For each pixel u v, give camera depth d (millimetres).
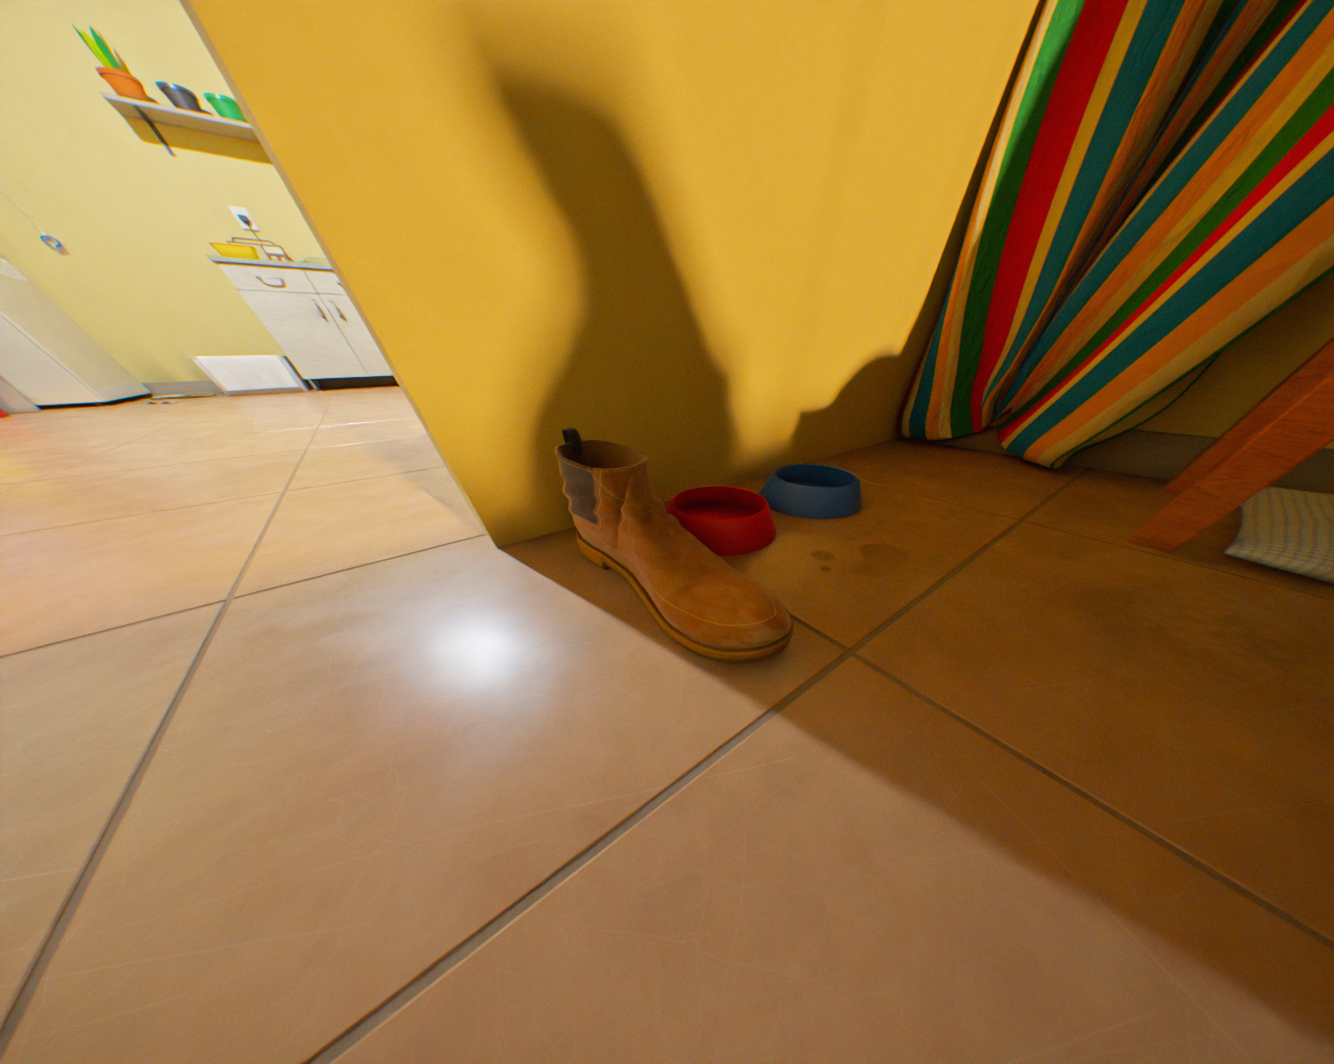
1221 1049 128
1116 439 677
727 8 291
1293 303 500
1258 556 372
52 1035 134
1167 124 455
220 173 1946
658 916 160
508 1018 136
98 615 352
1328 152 356
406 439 1044
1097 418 581
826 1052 129
